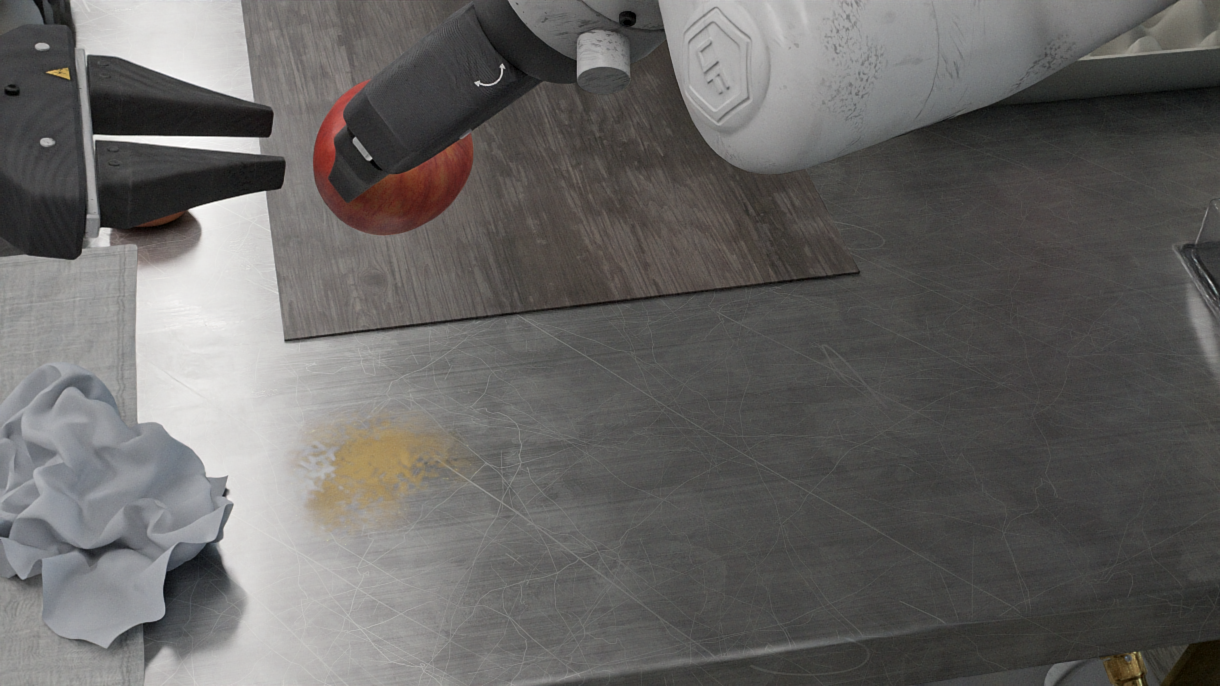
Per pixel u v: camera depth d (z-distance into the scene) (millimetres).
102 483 983
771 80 609
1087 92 1308
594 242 1180
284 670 909
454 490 1007
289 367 1087
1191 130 1283
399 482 1012
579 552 970
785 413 1055
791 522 987
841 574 958
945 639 938
